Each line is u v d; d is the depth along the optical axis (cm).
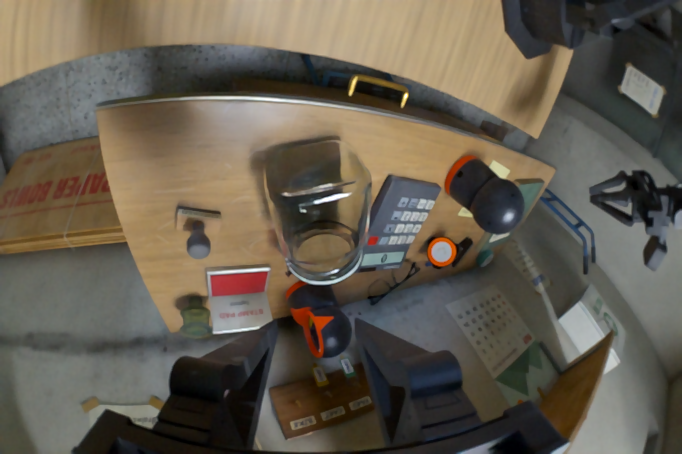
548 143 160.1
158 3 12.3
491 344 60.3
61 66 43.9
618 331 54.2
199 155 25.3
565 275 100.0
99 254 53.1
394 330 59.6
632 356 58.6
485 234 67.3
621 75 52.6
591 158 125.0
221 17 15.7
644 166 73.7
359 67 95.6
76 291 42.8
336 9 18.4
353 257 32.5
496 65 28.0
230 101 22.7
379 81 33.7
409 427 6.5
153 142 22.0
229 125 24.5
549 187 166.7
